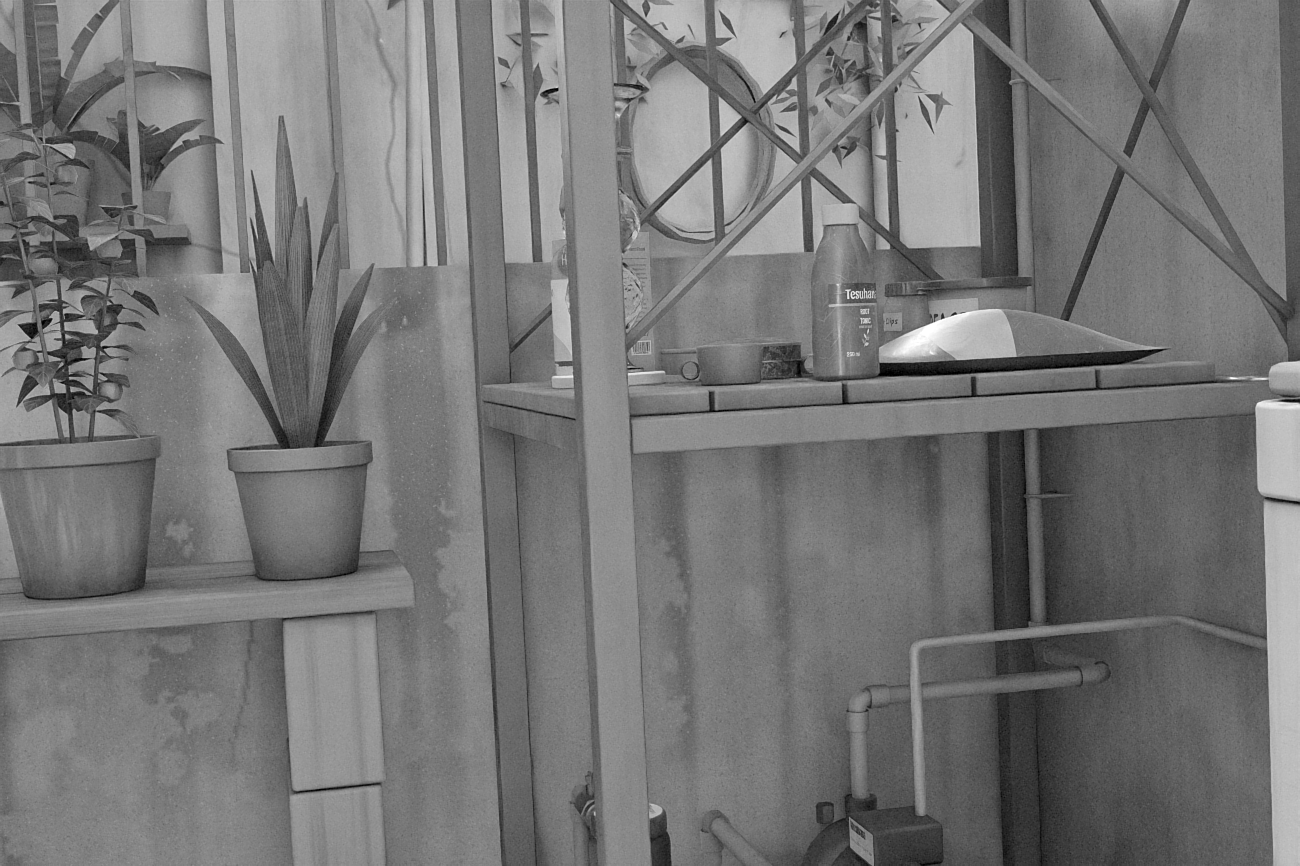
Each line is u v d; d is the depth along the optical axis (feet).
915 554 7.407
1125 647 6.724
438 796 6.979
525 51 7.322
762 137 12.477
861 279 5.013
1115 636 6.799
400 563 6.397
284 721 6.823
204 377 6.693
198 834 6.767
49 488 5.760
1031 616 7.132
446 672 6.963
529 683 7.044
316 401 6.120
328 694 5.890
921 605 7.424
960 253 7.391
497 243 6.701
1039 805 7.345
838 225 5.013
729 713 7.247
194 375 6.684
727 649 7.232
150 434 6.205
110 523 5.853
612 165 4.529
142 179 11.304
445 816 6.989
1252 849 5.919
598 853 4.712
